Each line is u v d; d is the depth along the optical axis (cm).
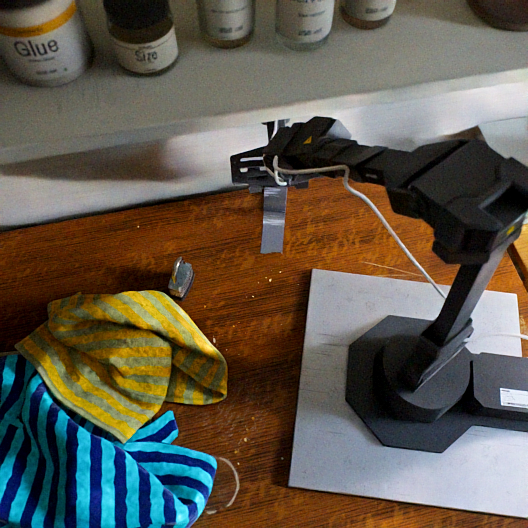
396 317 89.8
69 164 90.8
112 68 59.0
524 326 91.6
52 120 55.3
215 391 84.4
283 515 77.1
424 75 59.8
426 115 101.3
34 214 99.9
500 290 94.7
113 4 52.9
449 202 48.2
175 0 64.5
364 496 77.8
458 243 49.4
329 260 96.5
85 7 63.5
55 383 81.2
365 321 90.3
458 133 108.5
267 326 90.3
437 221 49.4
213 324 90.2
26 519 70.6
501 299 92.8
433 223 50.7
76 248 96.2
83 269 94.3
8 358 85.1
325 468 79.3
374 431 81.1
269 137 83.6
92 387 82.5
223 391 82.9
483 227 46.7
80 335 84.4
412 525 76.9
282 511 77.3
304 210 101.3
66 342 84.4
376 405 82.9
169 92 57.5
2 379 81.2
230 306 91.8
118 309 83.2
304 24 57.0
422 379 71.6
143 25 52.7
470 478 79.2
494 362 81.9
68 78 57.0
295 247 97.5
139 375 82.8
